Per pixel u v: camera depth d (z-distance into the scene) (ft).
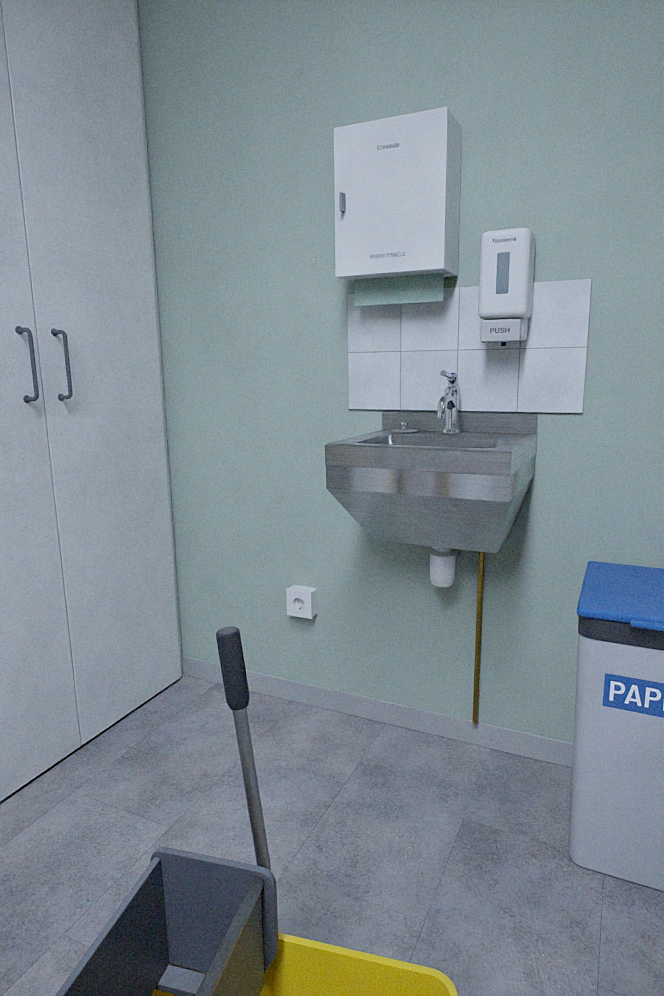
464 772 5.316
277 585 6.308
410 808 4.888
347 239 4.854
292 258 5.552
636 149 4.315
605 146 4.389
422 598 5.658
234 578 6.523
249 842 4.555
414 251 4.655
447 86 4.745
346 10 4.948
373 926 3.857
